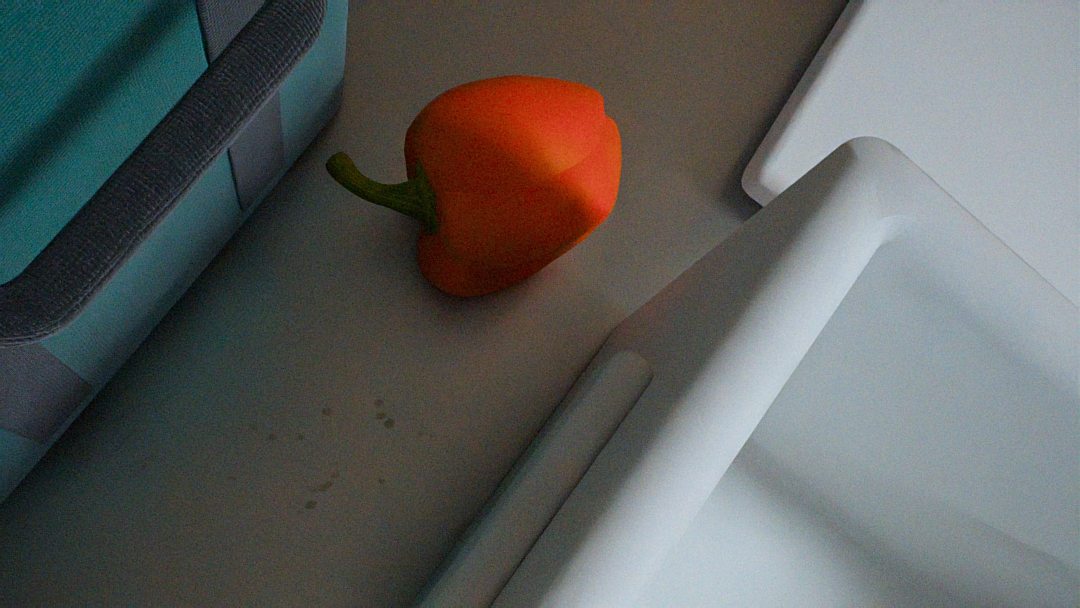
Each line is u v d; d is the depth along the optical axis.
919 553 0.387
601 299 0.404
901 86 0.415
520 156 0.322
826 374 0.306
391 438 0.372
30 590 0.332
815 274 0.221
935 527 0.357
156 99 0.234
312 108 0.345
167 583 0.344
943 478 0.320
